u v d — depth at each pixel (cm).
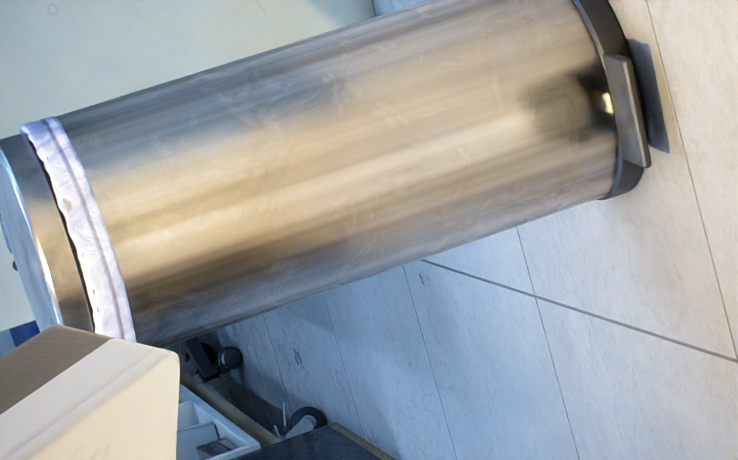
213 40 309.7
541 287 284.4
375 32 231.9
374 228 227.2
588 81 231.0
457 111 227.2
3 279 303.9
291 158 222.5
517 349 302.5
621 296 257.7
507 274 296.3
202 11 308.9
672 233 237.0
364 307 377.7
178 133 221.8
